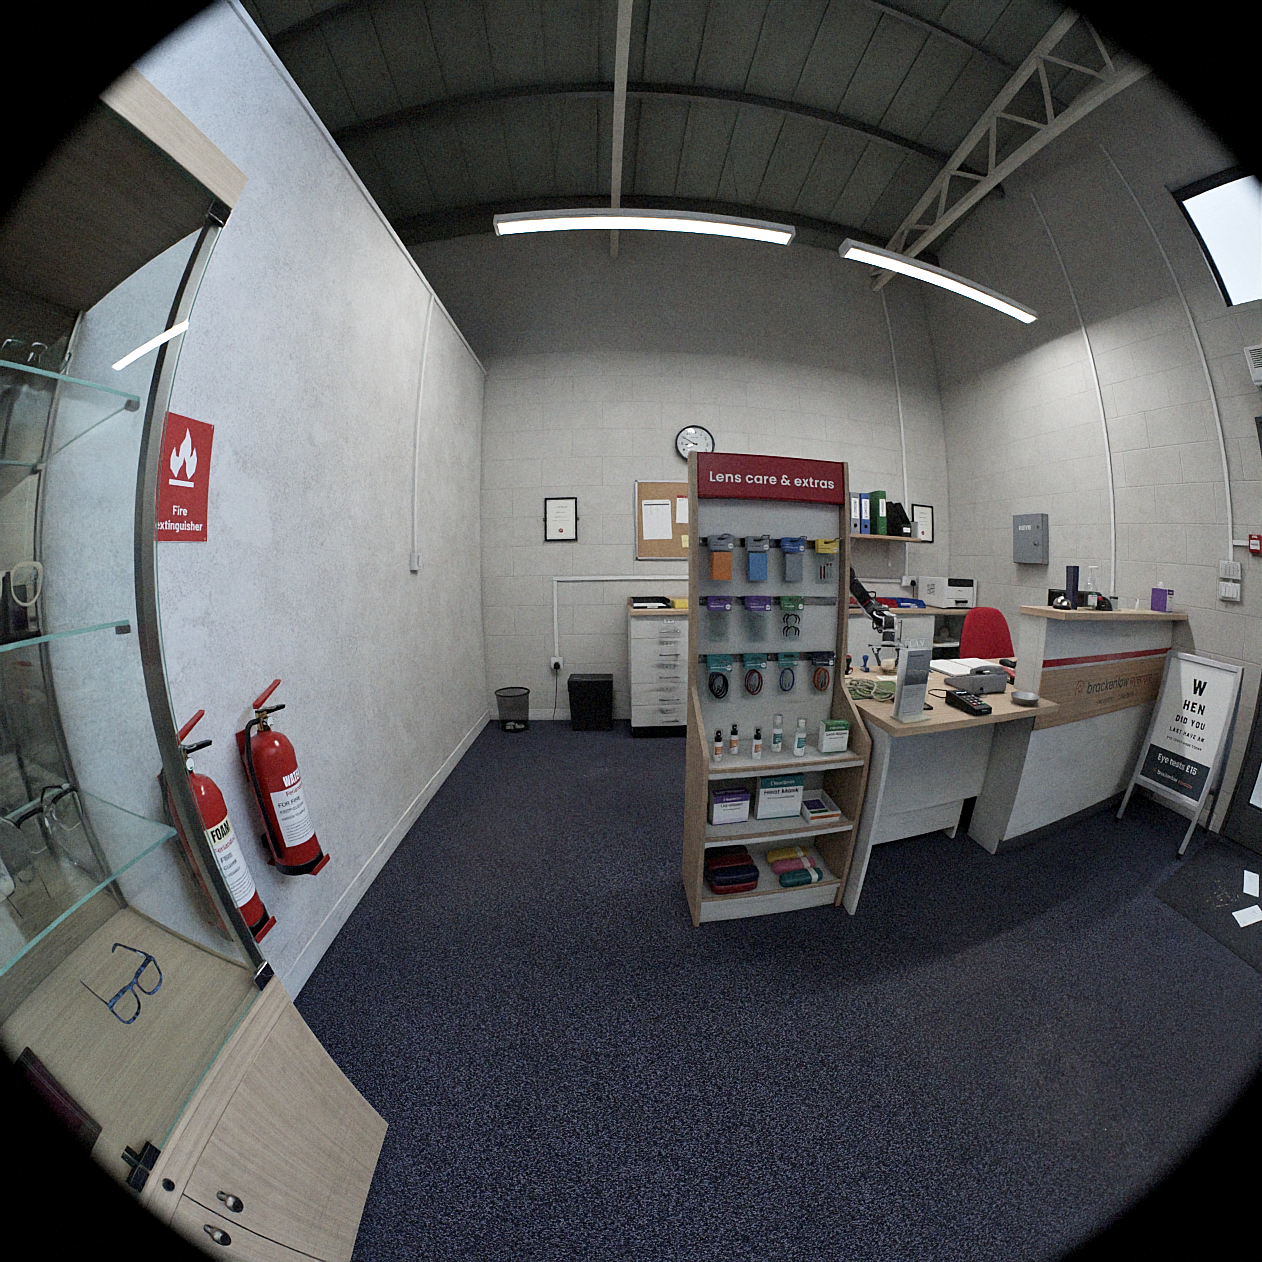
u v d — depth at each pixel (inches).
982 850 61.67
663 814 86.02
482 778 99.91
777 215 109.30
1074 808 59.08
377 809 65.34
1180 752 44.47
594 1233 13.17
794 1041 34.08
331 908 46.67
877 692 61.86
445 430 98.40
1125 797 55.23
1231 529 37.37
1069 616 48.77
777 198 103.90
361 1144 15.20
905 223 96.74
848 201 99.17
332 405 51.19
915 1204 10.83
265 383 36.22
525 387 128.18
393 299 61.78
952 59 28.90
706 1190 17.68
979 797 65.80
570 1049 34.44
